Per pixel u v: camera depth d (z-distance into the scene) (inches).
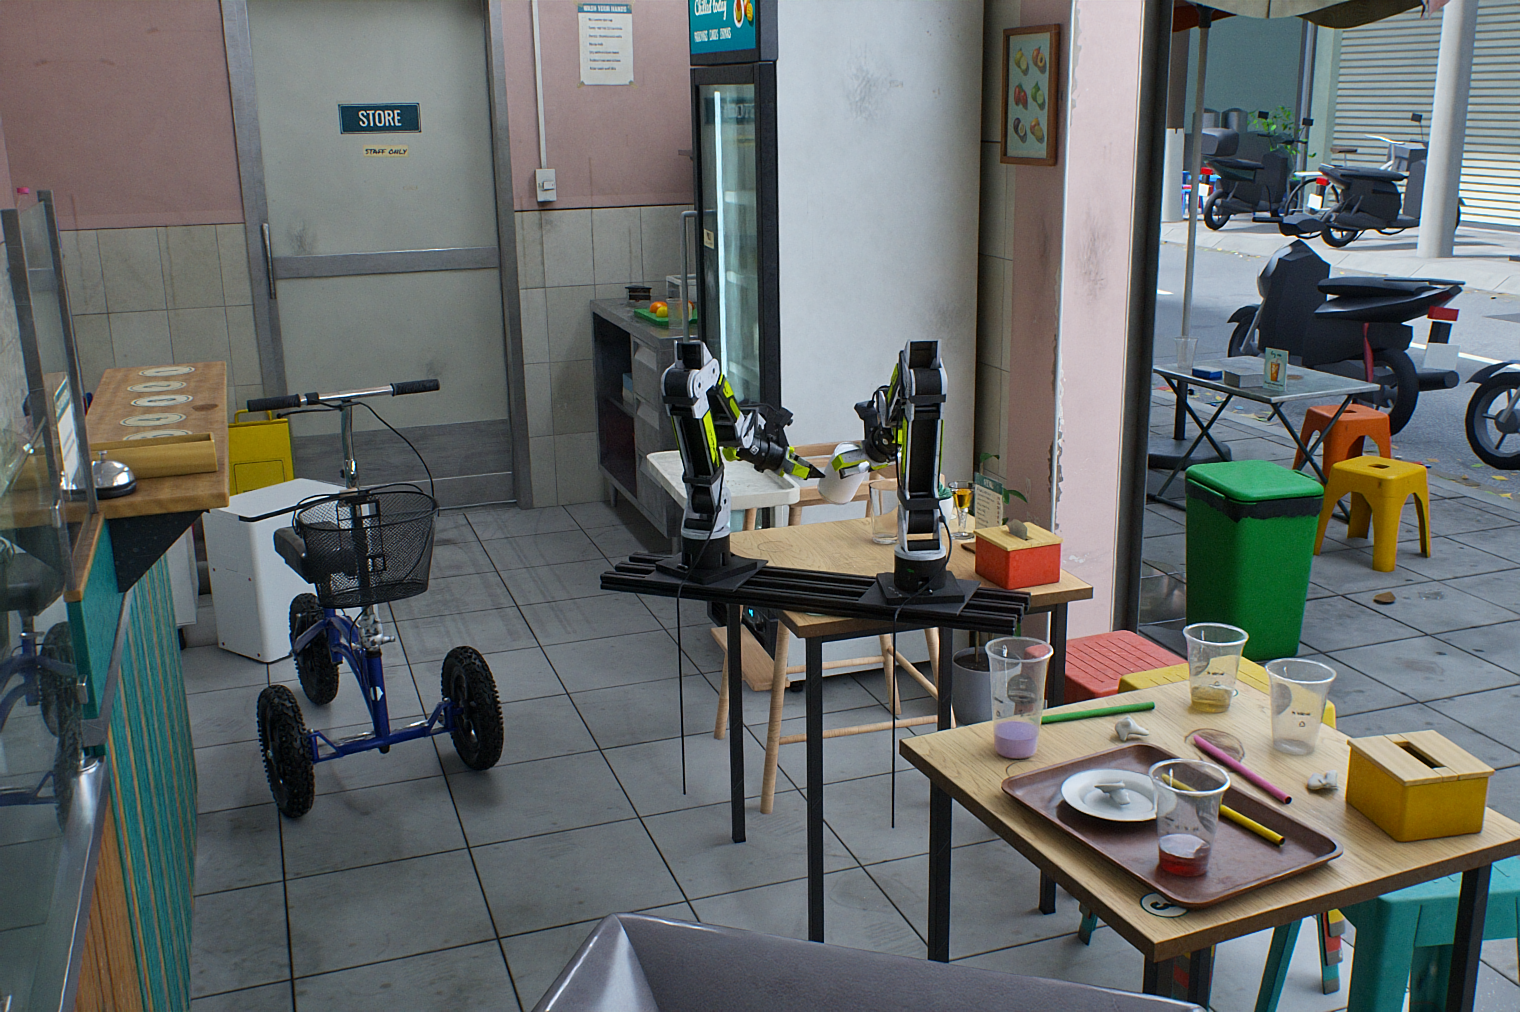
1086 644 129.72
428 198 226.72
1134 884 70.34
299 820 138.03
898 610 102.43
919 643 168.10
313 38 215.57
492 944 117.48
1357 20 258.96
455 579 205.66
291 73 215.77
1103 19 140.19
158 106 206.70
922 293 157.10
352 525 137.07
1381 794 74.77
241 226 214.30
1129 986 110.72
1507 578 199.56
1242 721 88.04
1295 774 81.22
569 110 225.79
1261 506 165.39
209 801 141.99
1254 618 170.13
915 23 149.22
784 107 146.86
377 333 229.28
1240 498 165.32
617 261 234.26
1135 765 82.32
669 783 144.25
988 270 159.77
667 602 195.12
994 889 124.33
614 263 234.18
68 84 202.30
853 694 164.66
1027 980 62.63
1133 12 141.05
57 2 199.40
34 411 68.91
